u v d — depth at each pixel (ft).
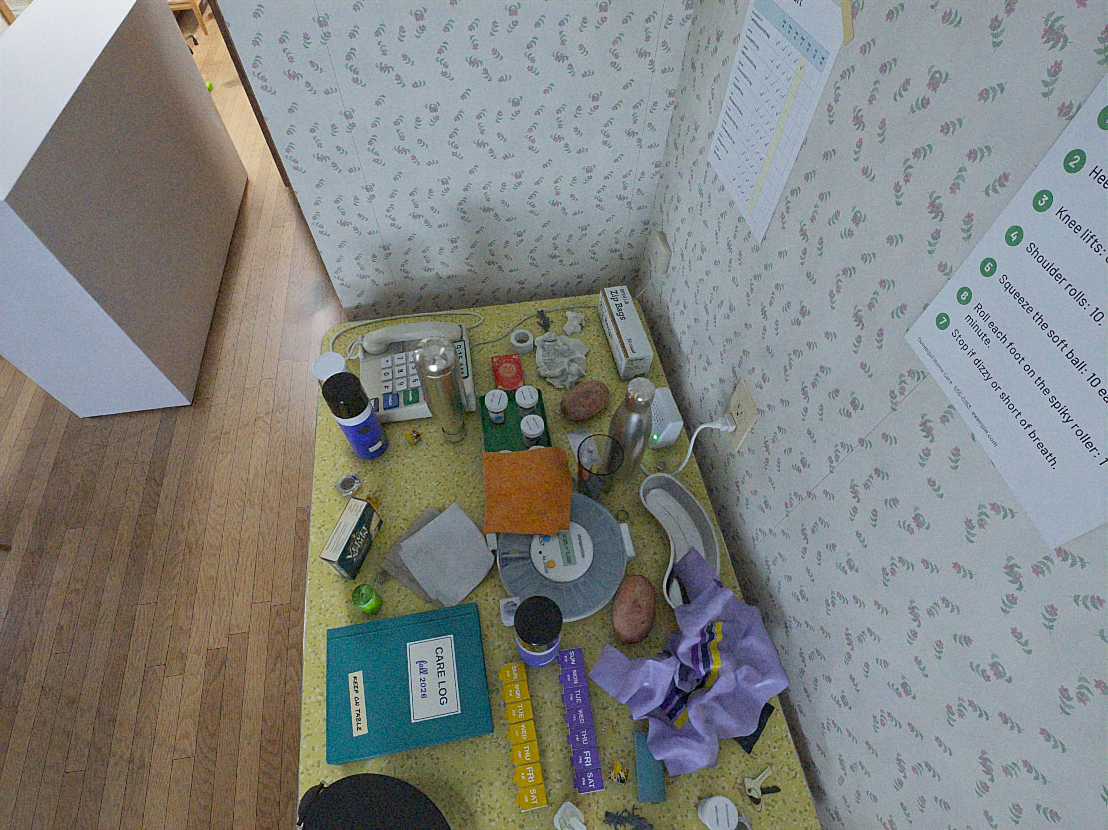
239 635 4.998
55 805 4.202
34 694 4.636
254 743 4.530
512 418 3.520
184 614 5.077
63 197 4.542
